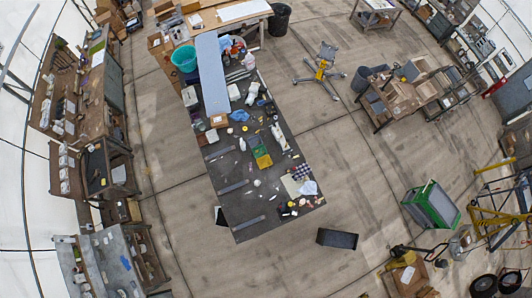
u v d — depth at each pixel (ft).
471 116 12.092
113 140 9.152
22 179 4.497
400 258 8.737
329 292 8.694
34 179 5.420
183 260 9.171
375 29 14.506
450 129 11.639
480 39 10.641
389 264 8.688
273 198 7.324
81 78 9.358
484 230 9.170
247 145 7.948
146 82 12.548
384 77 9.555
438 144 11.252
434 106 11.420
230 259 9.271
